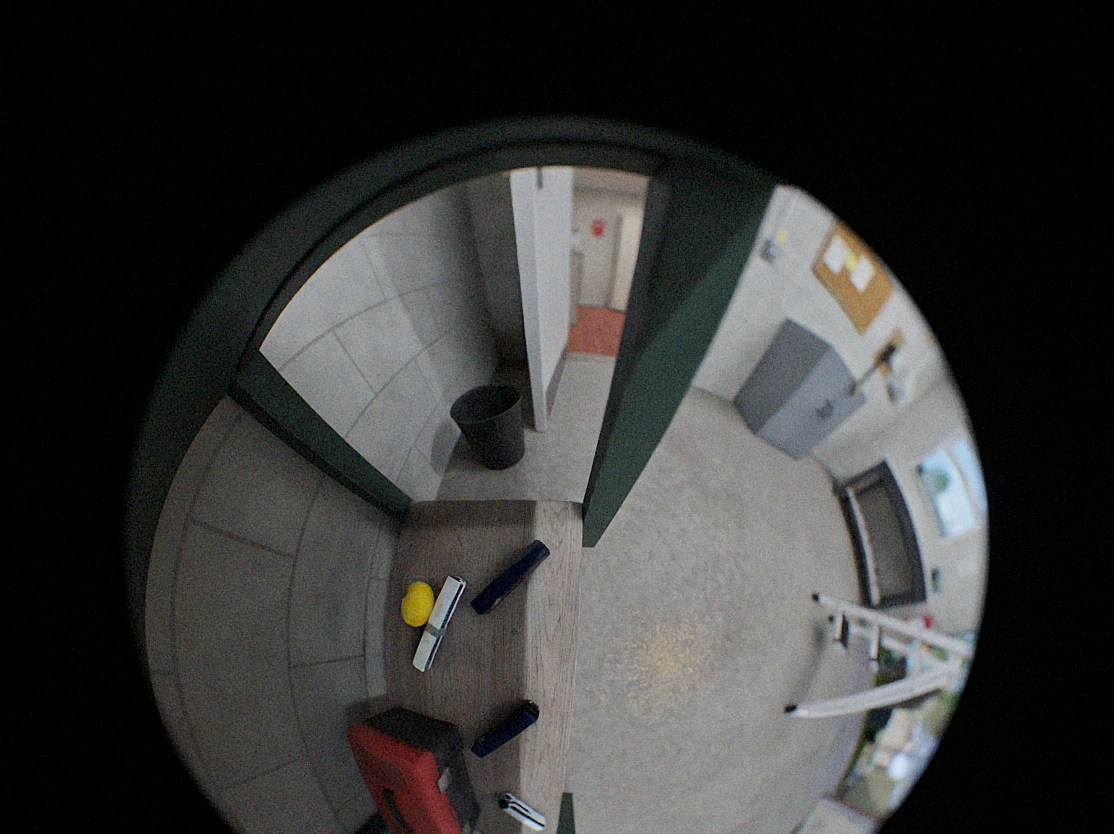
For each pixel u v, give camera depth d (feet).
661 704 1.566
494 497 2.285
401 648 1.165
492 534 1.428
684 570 2.007
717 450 2.586
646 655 1.756
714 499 2.283
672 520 2.185
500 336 2.744
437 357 1.527
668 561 2.042
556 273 0.900
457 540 1.418
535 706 1.038
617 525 2.168
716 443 2.641
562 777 0.857
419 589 1.082
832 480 2.817
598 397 2.873
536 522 1.450
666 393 0.424
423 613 1.047
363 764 0.366
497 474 2.382
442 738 0.780
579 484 2.321
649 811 0.934
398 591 1.299
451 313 1.312
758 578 1.932
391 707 0.987
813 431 1.706
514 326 2.532
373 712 0.935
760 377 2.005
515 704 1.077
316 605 0.699
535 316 1.009
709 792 0.890
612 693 1.647
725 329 1.590
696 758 1.222
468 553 1.388
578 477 2.351
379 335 0.666
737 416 3.037
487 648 1.197
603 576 2.010
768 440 2.754
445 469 2.441
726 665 1.630
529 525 1.444
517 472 2.383
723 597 1.892
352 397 0.754
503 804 0.642
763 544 2.078
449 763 0.686
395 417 1.299
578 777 1.286
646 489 2.306
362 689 0.922
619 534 2.138
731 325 1.432
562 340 2.256
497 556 1.381
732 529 2.150
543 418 2.302
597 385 3.008
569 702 1.082
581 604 1.933
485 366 2.833
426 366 1.426
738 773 0.918
